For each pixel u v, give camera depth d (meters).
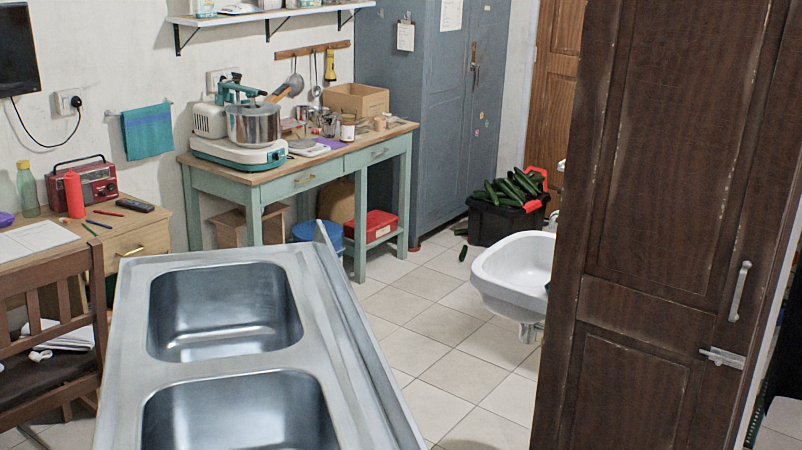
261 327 2.305
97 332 2.327
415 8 3.738
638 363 1.682
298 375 1.710
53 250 2.444
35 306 2.119
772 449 2.763
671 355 1.634
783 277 1.669
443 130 4.146
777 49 1.327
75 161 2.742
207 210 3.497
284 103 3.733
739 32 1.350
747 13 1.333
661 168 1.513
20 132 2.665
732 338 1.530
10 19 2.452
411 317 3.580
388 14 3.848
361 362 1.717
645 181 1.541
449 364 3.217
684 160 1.480
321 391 1.641
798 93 1.321
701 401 1.615
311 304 1.984
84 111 2.848
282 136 3.575
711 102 1.416
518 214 4.136
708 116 1.427
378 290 3.824
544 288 2.133
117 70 2.918
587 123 1.571
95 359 2.397
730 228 1.473
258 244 3.152
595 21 1.494
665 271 1.576
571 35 4.333
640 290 1.627
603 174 1.596
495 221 4.232
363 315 1.771
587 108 1.561
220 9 3.173
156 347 2.069
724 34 1.366
